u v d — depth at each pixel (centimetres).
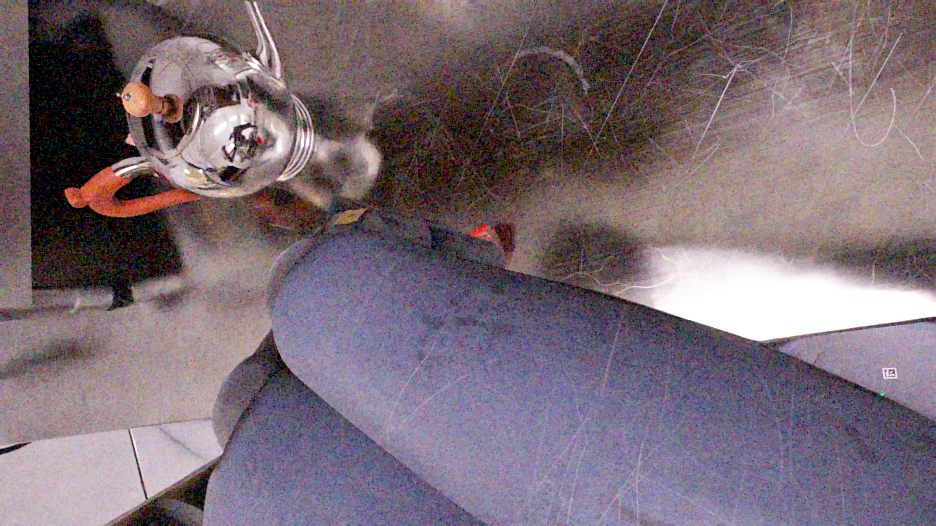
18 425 52.3
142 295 41.7
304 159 32.7
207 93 23.8
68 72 42.6
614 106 24.9
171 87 24.2
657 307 25.1
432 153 29.3
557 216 26.7
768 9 21.9
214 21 35.2
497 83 27.3
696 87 23.4
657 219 24.7
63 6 42.0
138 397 43.4
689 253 24.3
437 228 9.4
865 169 21.1
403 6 29.1
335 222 6.9
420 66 29.1
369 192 31.4
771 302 23.1
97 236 43.4
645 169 24.7
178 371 40.8
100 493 77.9
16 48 37.4
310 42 32.1
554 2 25.6
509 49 26.8
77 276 45.2
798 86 21.8
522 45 26.5
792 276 22.6
